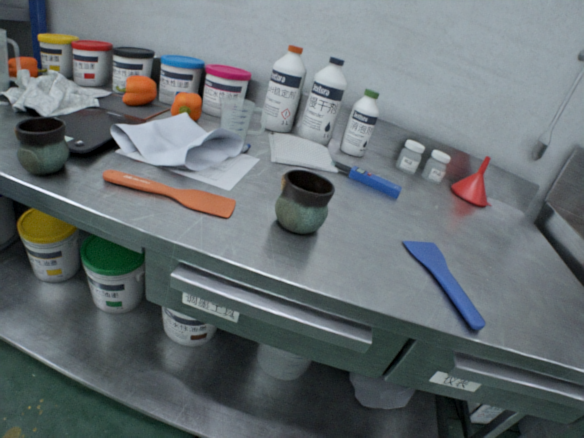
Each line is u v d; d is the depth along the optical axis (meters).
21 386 0.860
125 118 0.679
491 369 0.421
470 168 0.919
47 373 0.923
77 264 1.056
